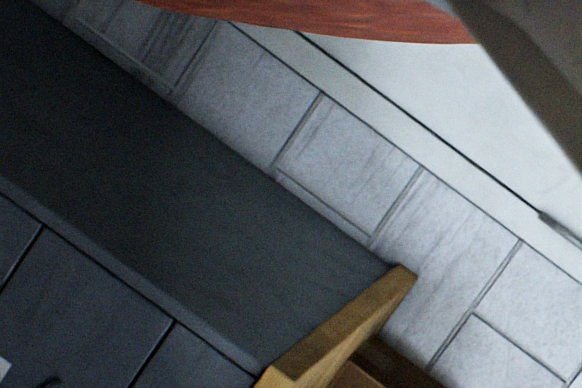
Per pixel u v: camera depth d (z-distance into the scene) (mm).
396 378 2490
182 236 2206
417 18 201
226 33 2605
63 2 2636
